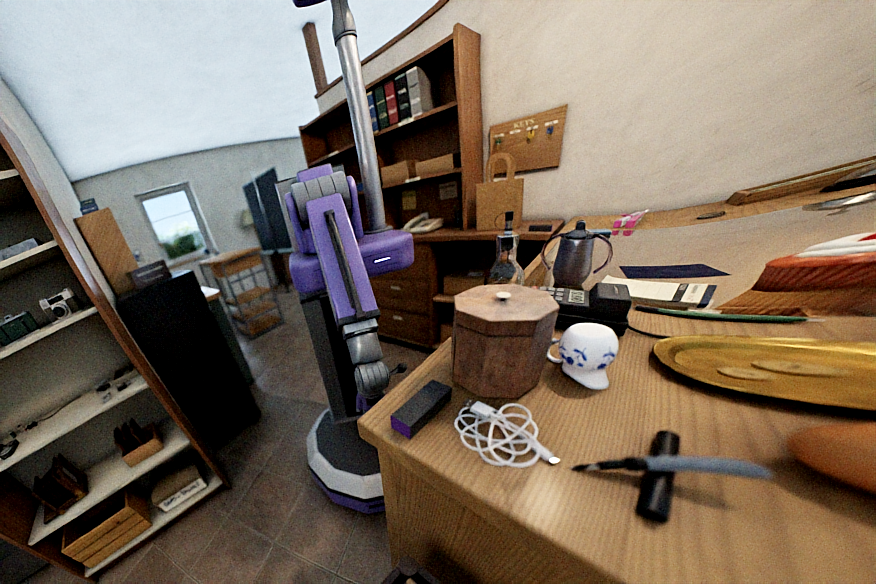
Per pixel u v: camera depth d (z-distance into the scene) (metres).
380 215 0.716
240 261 2.699
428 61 1.049
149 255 3.697
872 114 0.631
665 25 0.698
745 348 0.257
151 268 1.183
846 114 0.639
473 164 1.193
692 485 0.175
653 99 0.743
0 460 0.745
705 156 0.729
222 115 2.678
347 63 0.519
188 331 1.316
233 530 1.149
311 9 1.373
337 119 1.742
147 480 1.350
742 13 0.652
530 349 0.274
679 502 0.169
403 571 0.340
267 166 4.310
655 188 0.812
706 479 0.176
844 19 0.617
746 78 0.668
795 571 0.140
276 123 3.461
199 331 1.351
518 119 1.013
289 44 1.689
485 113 1.113
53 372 0.959
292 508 1.179
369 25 1.643
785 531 0.151
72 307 0.794
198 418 1.495
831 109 0.643
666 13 0.694
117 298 1.439
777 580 0.138
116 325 0.885
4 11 0.960
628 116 0.784
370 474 0.968
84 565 1.019
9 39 1.037
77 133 1.893
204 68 1.702
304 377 2.094
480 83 1.047
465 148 1.111
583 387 0.293
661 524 0.162
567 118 0.894
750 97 0.672
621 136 0.814
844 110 0.639
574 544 0.171
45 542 0.897
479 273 1.482
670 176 0.780
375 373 0.534
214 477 1.335
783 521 0.154
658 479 0.175
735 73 0.672
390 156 1.626
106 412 1.133
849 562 0.142
